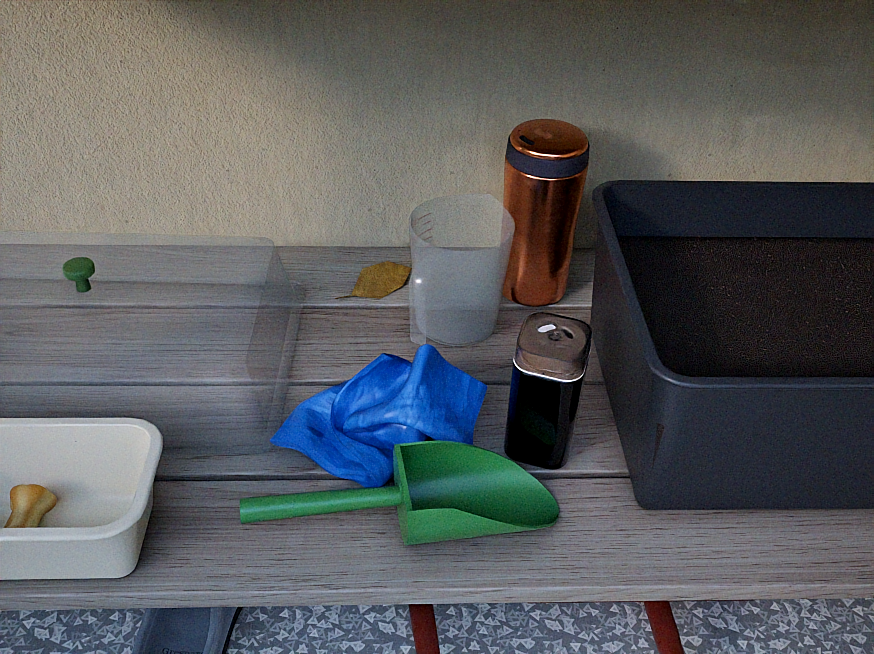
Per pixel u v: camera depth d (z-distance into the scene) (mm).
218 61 852
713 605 953
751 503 700
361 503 650
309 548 666
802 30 856
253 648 897
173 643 882
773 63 876
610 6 835
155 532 673
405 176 936
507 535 682
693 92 891
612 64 870
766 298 762
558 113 899
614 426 776
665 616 876
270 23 832
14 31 828
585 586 649
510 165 824
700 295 761
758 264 801
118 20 825
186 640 886
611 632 924
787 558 674
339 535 677
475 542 676
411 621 851
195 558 656
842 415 633
